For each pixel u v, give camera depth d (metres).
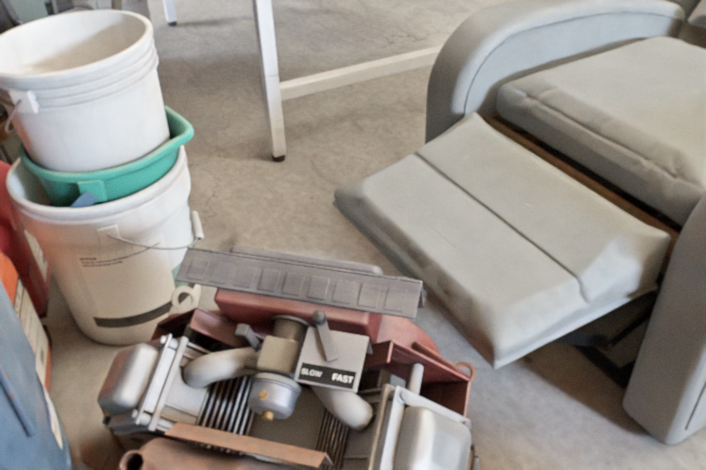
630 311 1.369
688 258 0.928
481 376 1.248
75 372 1.289
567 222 1.027
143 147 1.139
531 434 1.145
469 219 1.083
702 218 0.905
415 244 1.058
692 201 0.990
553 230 1.025
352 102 2.154
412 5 2.853
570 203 1.049
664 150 1.049
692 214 0.921
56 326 1.390
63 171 1.110
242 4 2.936
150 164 1.136
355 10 2.828
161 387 0.795
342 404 0.746
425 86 2.228
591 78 1.247
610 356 1.276
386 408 0.747
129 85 1.065
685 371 1.000
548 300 0.943
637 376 1.096
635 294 1.020
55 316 1.414
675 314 0.981
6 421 0.606
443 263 1.015
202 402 0.822
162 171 1.187
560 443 1.129
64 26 1.199
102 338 1.334
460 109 1.314
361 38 2.580
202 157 1.912
